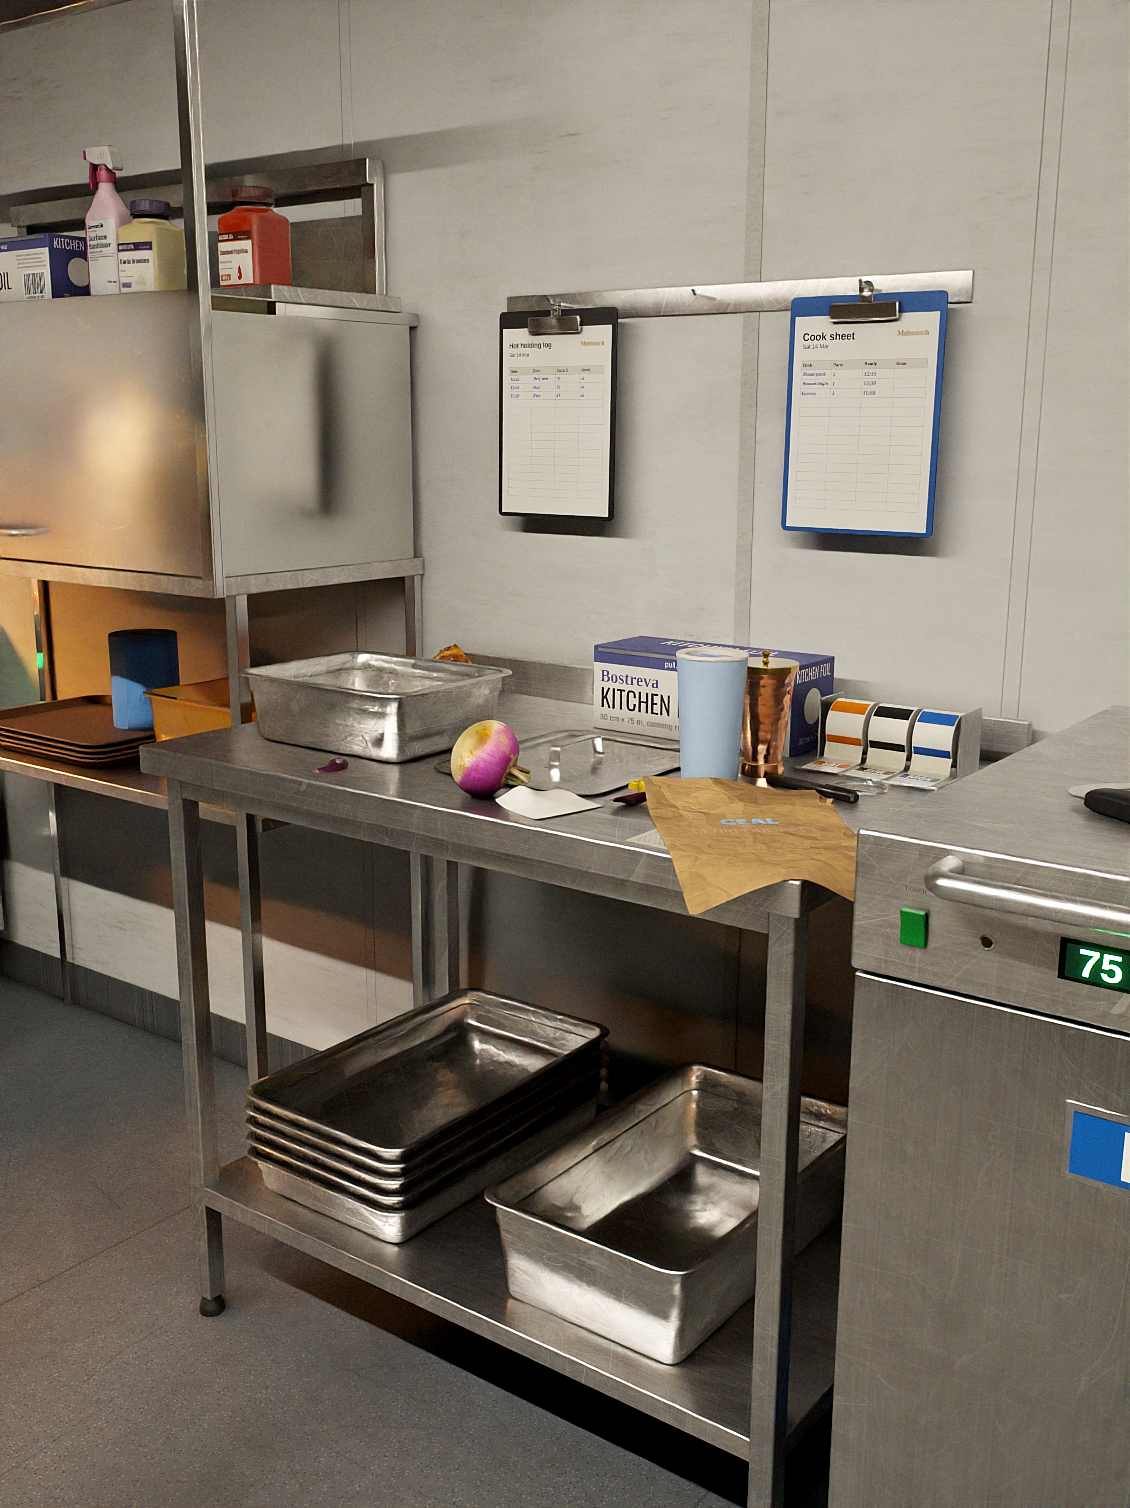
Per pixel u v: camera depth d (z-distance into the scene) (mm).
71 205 2906
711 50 2081
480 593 2513
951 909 1245
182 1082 3063
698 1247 2055
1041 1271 1259
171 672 2838
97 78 2854
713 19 2071
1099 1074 1197
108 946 3358
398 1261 2019
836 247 2023
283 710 2043
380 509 2469
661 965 2426
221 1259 2259
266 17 2567
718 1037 2383
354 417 2391
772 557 2168
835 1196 2098
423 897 2710
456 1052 2452
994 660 1996
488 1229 2101
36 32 2936
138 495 2279
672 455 2238
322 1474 1925
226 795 2013
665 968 2422
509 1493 1893
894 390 1963
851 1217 1364
